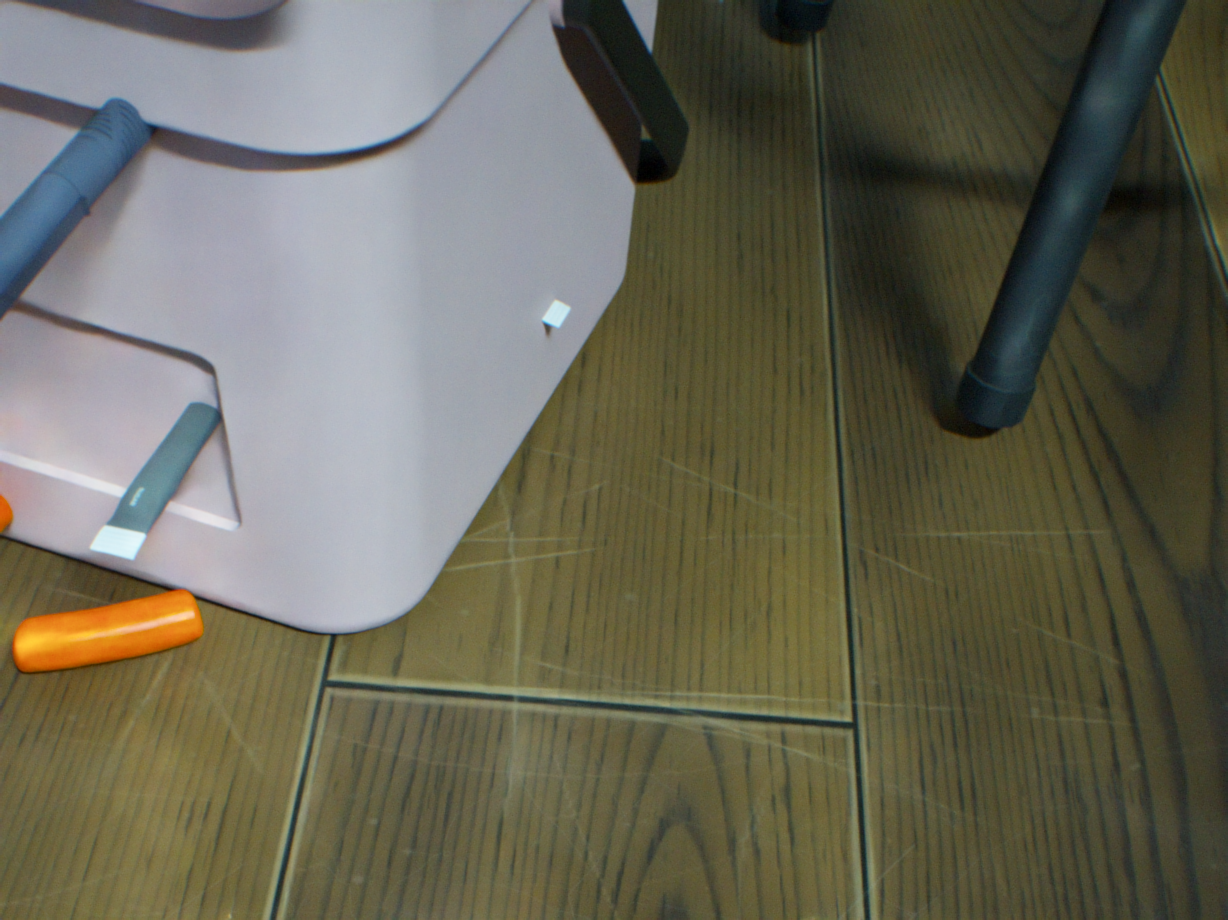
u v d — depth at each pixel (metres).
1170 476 0.526
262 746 0.435
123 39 0.316
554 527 0.495
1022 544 0.502
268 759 0.432
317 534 0.421
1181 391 0.554
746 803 0.432
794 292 0.578
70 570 0.472
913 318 0.572
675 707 0.452
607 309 0.566
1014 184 0.631
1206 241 0.613
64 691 0.443
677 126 0.504
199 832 0.416
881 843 0.426
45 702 0.440
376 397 0.389
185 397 0.402
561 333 0.510
